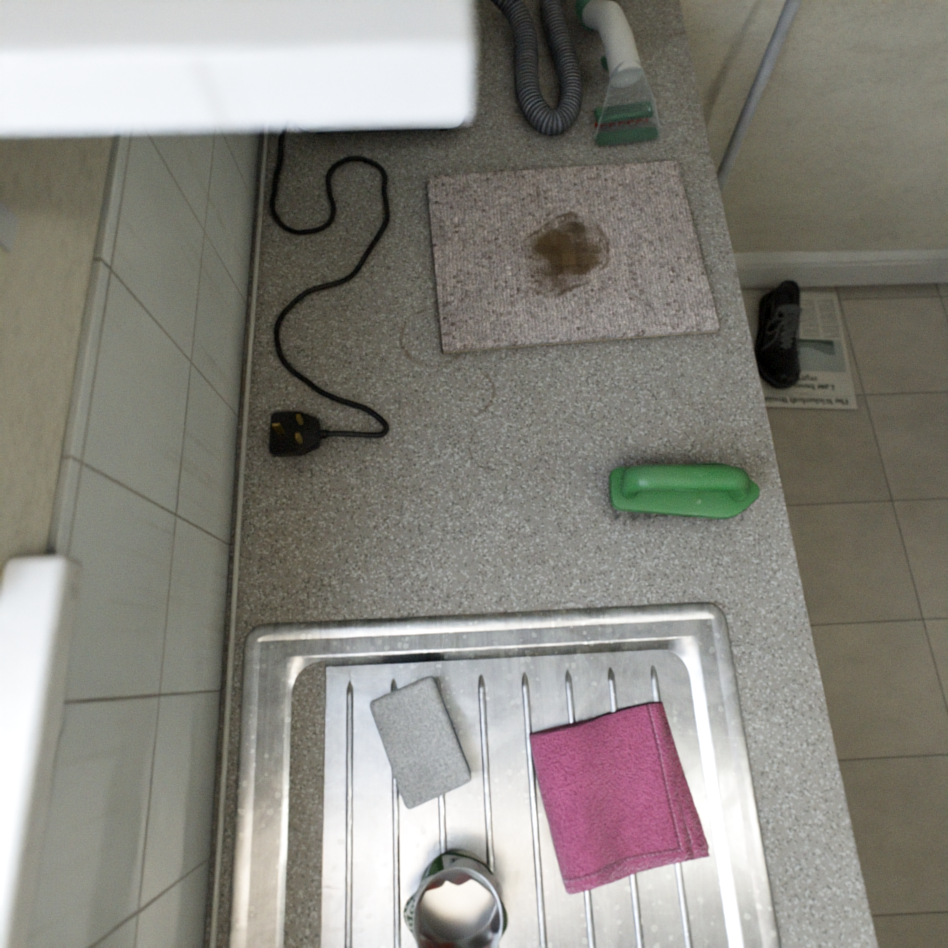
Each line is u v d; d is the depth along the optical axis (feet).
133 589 1.588
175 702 1.795
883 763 4.872
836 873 2.012
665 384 2.526
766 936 1.946
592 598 2.261
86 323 1.448
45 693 1.097
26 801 1.044
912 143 4.568
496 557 2.299
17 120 0.513
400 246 2.697
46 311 1.320
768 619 2.251
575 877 1.931
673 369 2.547
